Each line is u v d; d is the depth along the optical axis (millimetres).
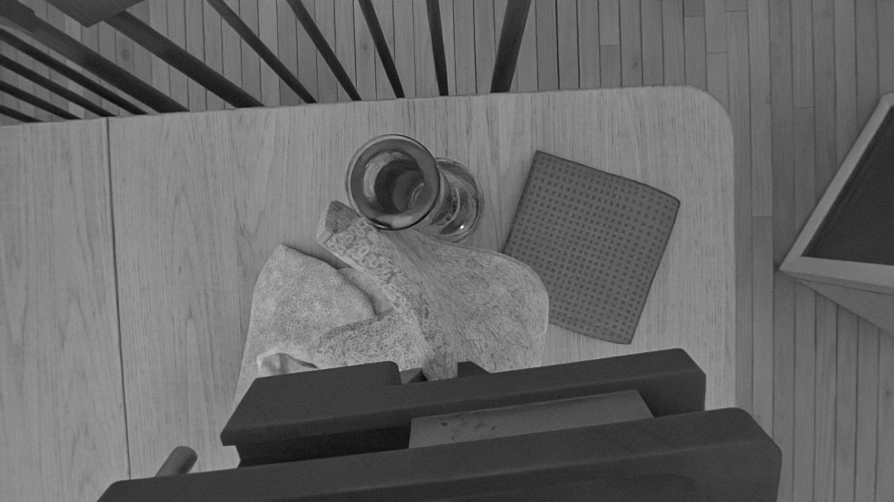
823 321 1133
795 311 1137
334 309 438
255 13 1216
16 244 484
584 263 431
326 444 90
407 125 446
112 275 477
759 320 1145
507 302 230
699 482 67
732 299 428
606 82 1152
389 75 610
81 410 486
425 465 70
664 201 425
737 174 1136
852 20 1100
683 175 427
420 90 1190
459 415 83
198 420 475
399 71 1192
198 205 466
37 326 486
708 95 423
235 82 1228
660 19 1136
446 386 87
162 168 468
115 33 1251
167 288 472
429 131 445
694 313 432
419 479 67
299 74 1214
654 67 1142
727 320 429
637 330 436
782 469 1155
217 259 467
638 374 81
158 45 471
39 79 598
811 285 1092
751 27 1119
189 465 87
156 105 615
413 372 129
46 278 483
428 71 1186
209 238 466
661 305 434
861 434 1136
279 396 92
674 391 82
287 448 90
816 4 1105
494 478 66
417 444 77
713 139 424
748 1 1118
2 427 494
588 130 433
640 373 82
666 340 435
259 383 98
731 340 430
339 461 73
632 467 66
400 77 1193
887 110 1050
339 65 590
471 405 83
